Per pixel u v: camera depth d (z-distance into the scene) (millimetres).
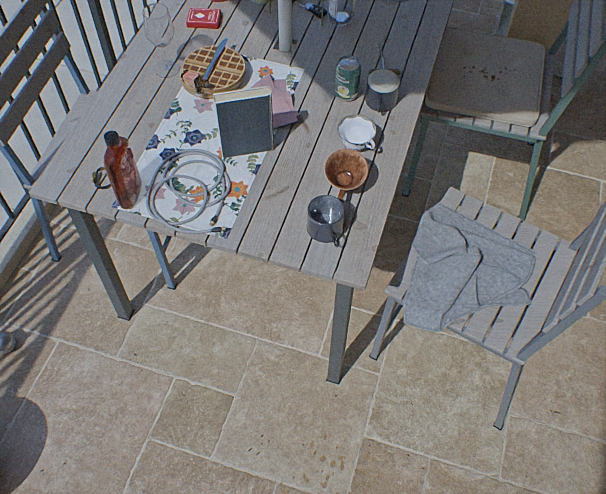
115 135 1480
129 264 2412
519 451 2064
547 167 2678
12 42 1852
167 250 2446
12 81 1872
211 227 1607
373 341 2259
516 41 2351
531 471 2032
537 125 2183
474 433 2093
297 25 2007
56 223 2506
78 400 2137
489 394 2162
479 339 1769
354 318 2304
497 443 2077
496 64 2280
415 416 2120
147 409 2123
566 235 2500
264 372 2195
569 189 2618
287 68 1905
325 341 2257
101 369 2194
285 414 2119
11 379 2172
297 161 1722
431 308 1807
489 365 2216
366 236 1599
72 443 2063
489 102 2186
